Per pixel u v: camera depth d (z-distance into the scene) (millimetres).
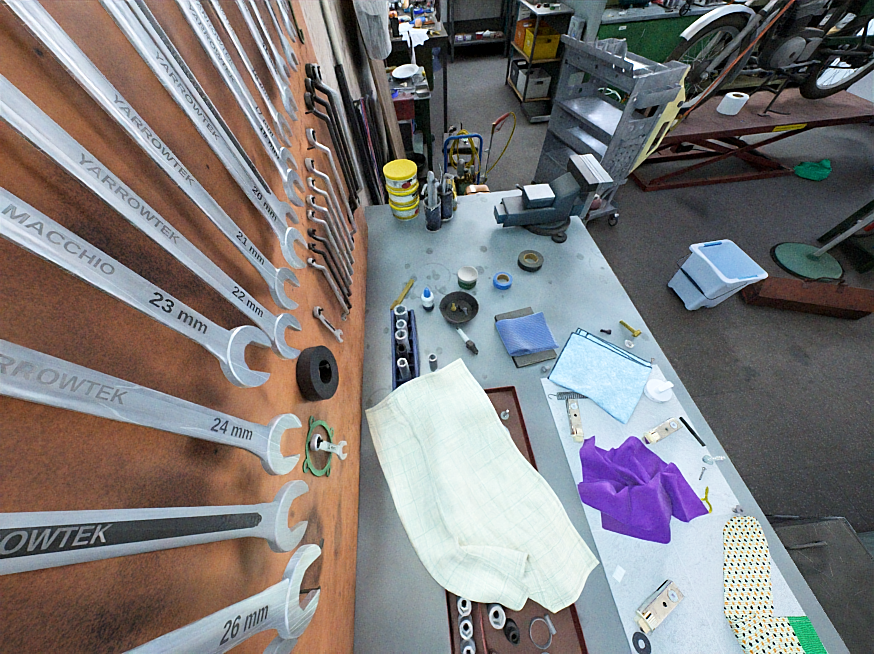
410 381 595
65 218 137
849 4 1843
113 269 138
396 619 438
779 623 411
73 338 135
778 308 1855
